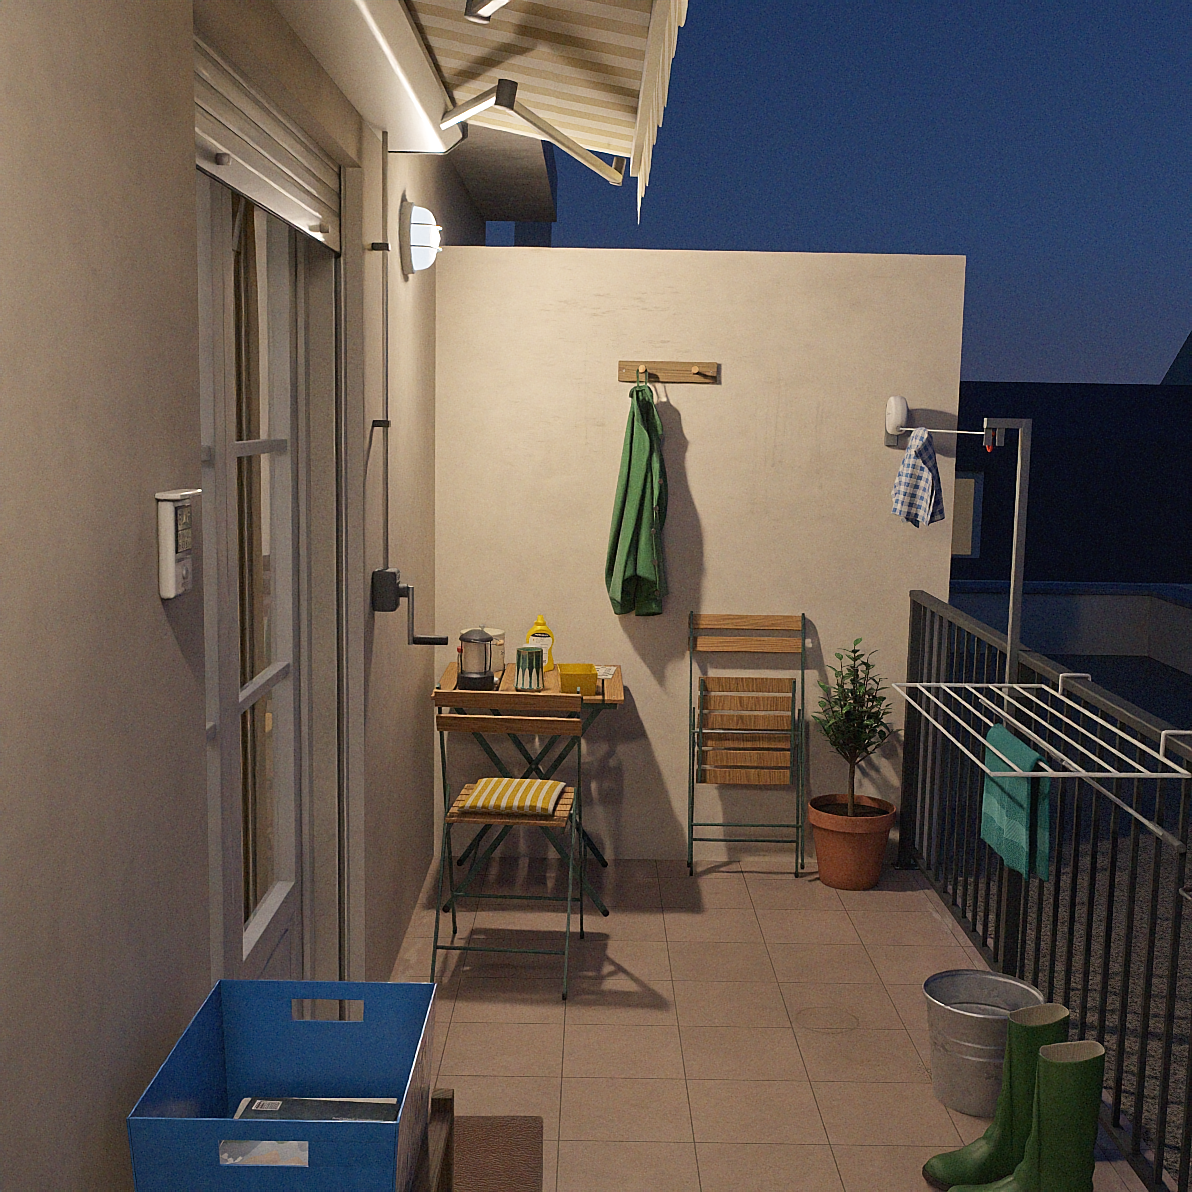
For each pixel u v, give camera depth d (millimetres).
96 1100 1604
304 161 2869
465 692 3928
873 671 5024
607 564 4884
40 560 1413
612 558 4909
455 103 3431
